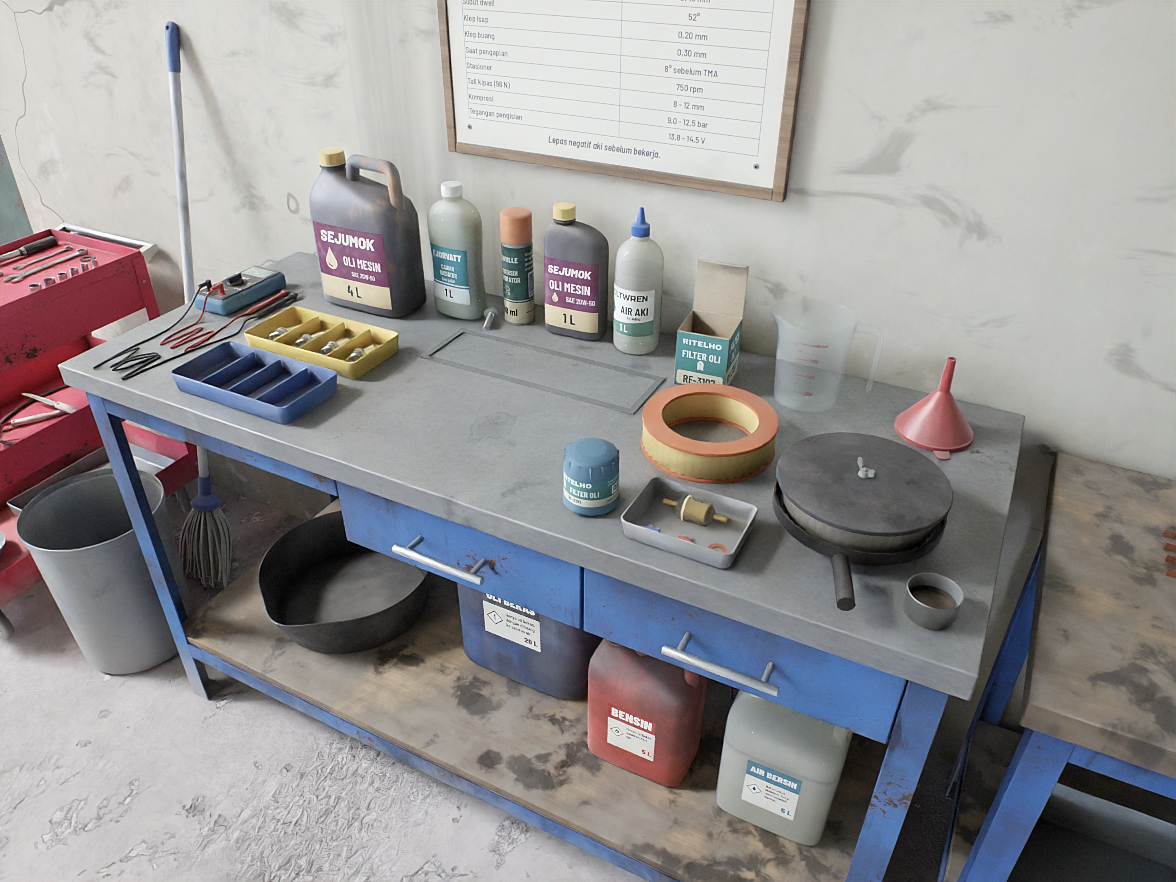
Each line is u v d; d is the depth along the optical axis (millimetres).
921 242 1326
